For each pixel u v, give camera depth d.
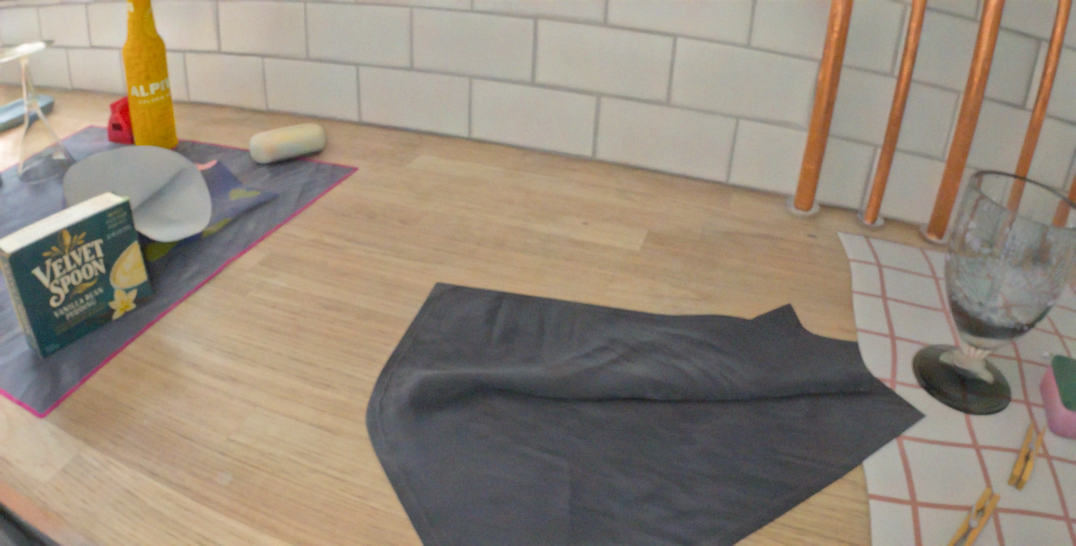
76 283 0.446
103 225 0.457
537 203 0.700
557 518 0.367
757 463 0.407
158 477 0.364
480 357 0.485
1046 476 0.389
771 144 0.730
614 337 0.510
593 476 0.395
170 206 0.626
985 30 0.567
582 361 0.474
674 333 0.512
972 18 0.599
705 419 0.439
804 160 0.691
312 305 0.527
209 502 0.354
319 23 0.822
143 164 0.579
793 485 0.392
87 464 0.362
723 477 0.396
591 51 0.743
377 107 0.854
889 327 0.539
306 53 0.850
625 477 0.396
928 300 0.579
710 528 0.364
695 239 0.653
